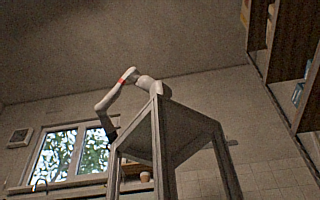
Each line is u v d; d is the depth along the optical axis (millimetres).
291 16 1290
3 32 2607
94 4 2431
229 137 2300
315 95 1116
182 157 1108
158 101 868
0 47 2731
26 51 2777
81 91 3225
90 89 3206
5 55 2805
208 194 1949
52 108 3122
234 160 2124
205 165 2143
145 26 2613
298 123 1207
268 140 2199
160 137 750
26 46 2733
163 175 658
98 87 3186
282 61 1491
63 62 2898
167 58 2907
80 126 2854
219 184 1990
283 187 1876
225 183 829
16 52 2782
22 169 2506
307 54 1461
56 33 2635
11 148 2745
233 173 846
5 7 2422
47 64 2910
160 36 2702
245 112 2475
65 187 2248
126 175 2202
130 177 2201
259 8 1655
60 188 2251
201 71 3060
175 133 1046
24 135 2768
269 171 1986
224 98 2669
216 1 2451
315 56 973
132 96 2988
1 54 2794
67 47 2759
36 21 2534
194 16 2553
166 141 754
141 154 1122
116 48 2789
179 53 2864
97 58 2875
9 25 2554
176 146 1112
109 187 934
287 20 1305
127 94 3033
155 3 2444
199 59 2933
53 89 3185
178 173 2129
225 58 2935
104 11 2484
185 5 2469
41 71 2978
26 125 2984
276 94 2507
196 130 1036
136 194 1416
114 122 2763
